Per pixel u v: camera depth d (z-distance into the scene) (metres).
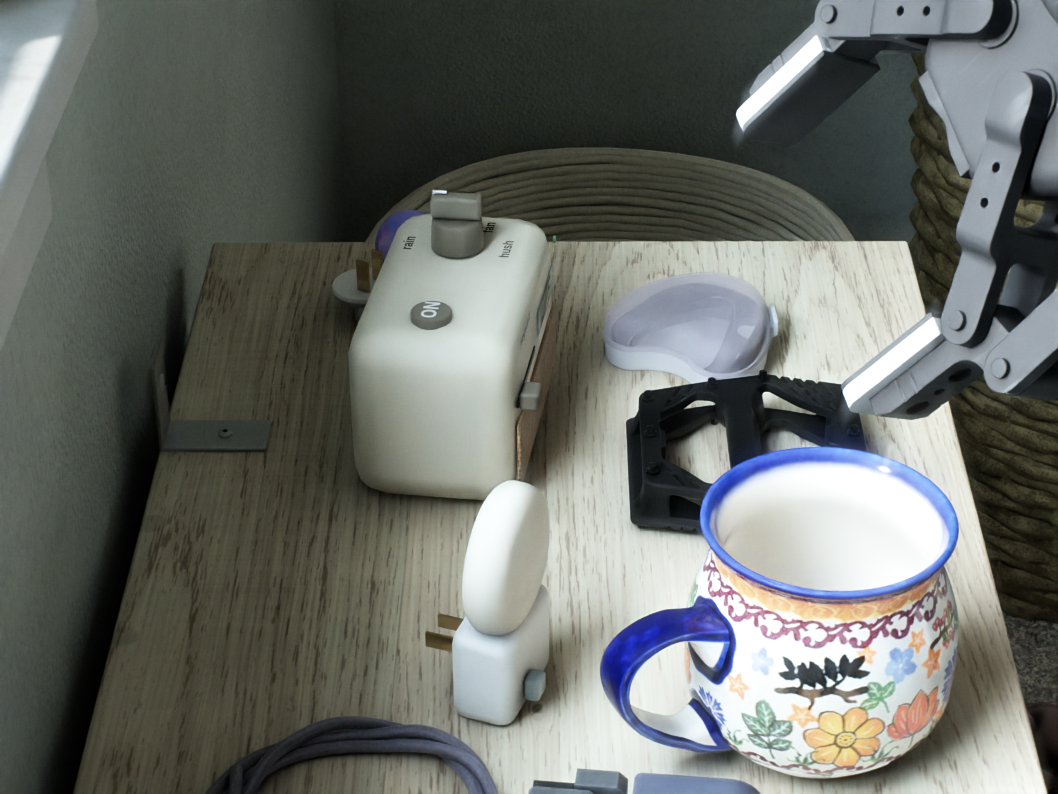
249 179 1.533
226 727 0.926
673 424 1.093
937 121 1.839
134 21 1.119
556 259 1.245
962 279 0.586
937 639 0.864
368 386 1.023
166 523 1.043
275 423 1.112
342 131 2.160
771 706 0.858
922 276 1.950
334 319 1.194
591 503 1.055
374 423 1.032
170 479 1.073
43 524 0.922
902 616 0.851
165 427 1.098
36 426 0.910
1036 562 1.951
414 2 2.093
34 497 0.906
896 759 0.908
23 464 0.888
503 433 1.029
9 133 0.740
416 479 1.043
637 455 1.073
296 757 0.905
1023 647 1.957
